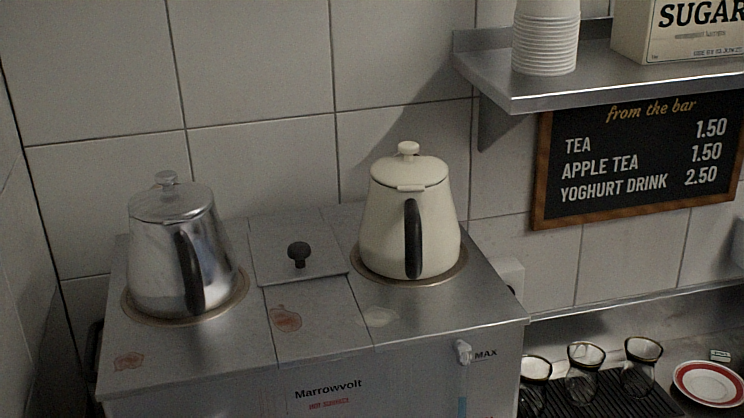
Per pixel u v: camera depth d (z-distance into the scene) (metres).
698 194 1.208
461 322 0.741
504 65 0.940
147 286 0.744
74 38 0.879
